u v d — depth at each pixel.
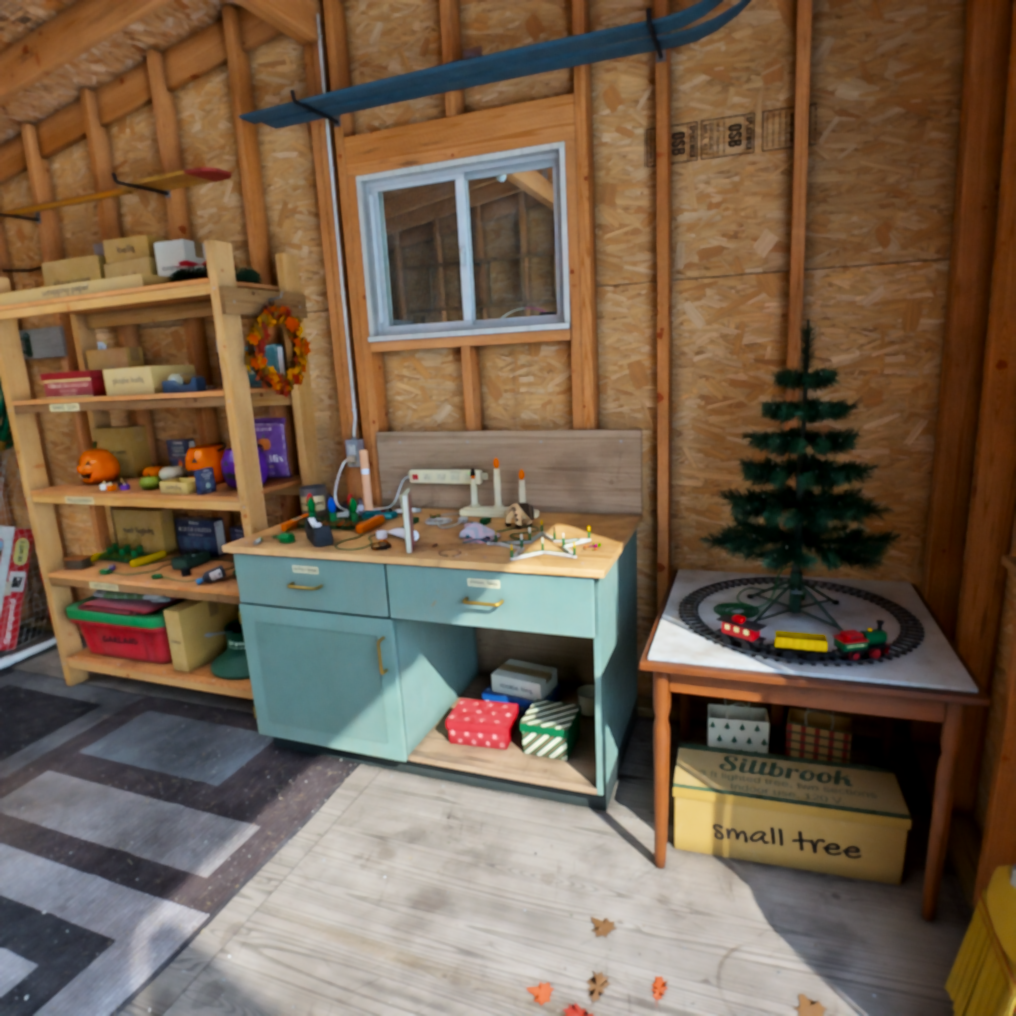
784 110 1.987
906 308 1.995
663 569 2.356
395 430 2.705
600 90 2.152
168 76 2.656
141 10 2.174
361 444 2.651
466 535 2.121
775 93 1.985
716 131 2.064
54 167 3.018
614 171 2.195
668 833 1.892
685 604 1.935
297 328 2.493
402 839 1.924
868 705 1.481
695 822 1.793
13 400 2.698
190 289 2.250
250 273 2.422
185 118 2.716
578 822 1.959
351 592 2.060
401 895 1.716
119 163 2.884
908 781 2.050
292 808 2.077
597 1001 1.399
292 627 2.174
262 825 2.003
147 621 2.728
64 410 2.596
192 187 2.780
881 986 1.389
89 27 2.252
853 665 1.512
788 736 2.027
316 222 2.616
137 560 2.892
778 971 1.442
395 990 1.448
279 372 2.647
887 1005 1.346
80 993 1.458
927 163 1.893
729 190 2.090
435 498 2.587
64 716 2.710
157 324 3.011
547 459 2.391
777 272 2.096
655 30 1.829
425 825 1.979
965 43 1.785
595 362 2.319
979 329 1.869
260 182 2.642
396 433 2.582
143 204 2.888
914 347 2.011
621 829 1.919
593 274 2.253
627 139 2.158
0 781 2.275
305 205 2.616
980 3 1.699
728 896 1.657
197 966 1.526
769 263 2.098
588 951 1.523
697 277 2.181
